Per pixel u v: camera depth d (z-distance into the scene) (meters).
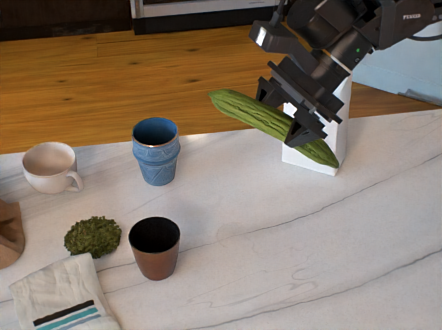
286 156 1.567
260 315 1.321
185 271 1.389
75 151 1.614
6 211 1.477
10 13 3.267
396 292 1.350
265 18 3.443
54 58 3.327
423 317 1.314
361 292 1.351
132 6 3.293
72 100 3.129
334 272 1.382
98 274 1.389
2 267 1.394
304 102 1.100
